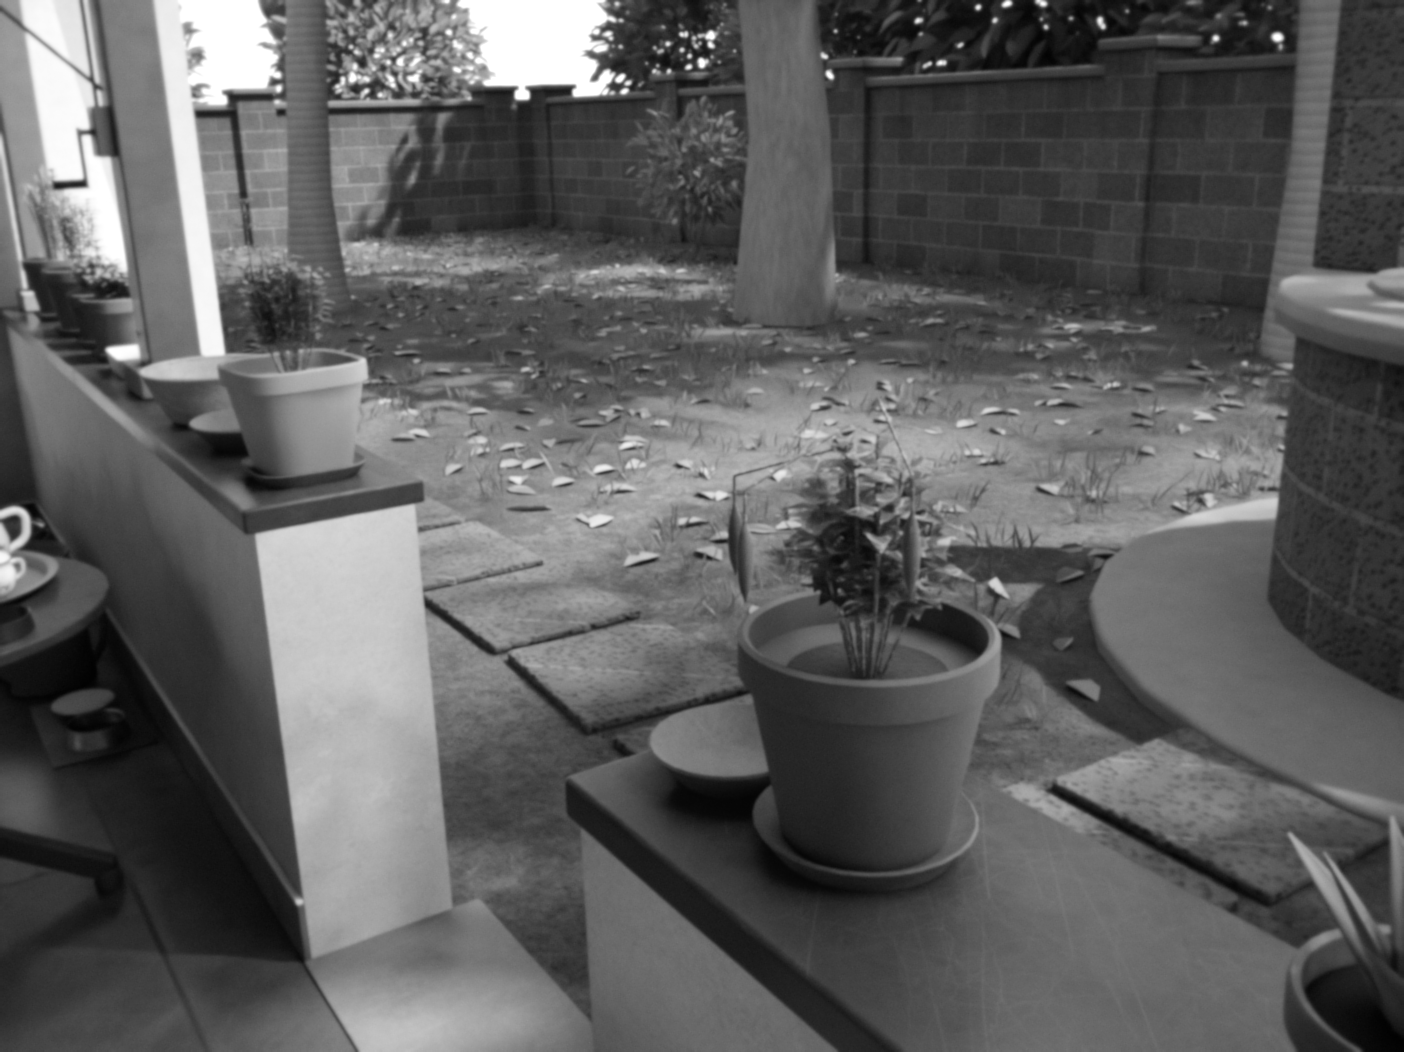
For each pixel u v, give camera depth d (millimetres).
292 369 2061
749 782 1041
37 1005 2049
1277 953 852
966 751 928
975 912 905
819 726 887
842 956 861
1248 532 3989
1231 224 8885
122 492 2899
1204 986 822
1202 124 8928
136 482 2720
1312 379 3050
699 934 986
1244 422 5503
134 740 2933
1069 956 855
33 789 2731
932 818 928
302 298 1970
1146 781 2592
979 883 939
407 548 2070
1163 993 816
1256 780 2583
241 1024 1996
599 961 1154
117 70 2565
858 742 882
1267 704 2845
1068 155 9926
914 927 890
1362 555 2882
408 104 15946
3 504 4430
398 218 16252
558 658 3262
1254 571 3632
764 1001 922
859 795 903
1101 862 961
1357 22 3369
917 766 895
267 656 2009
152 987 2087
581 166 16165
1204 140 8938
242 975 2112
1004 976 837
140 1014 2023
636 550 4050
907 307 9156
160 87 2615
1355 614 2921
